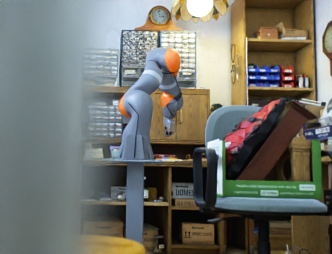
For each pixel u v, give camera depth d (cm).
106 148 359.6
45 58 10.6
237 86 350.9
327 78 323.6
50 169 10.4
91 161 10.5
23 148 11.0
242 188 184.5
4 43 10.5
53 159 10.4
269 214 168.6
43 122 10.4
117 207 355.8
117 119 356.0
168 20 350.3
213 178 178.7
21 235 10.8
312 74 338.8
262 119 189.8
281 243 326.6
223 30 374.9
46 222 10.2
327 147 268.4
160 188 335.1
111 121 355.8
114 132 342.1
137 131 249.7
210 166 178.4
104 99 367.3
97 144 10.7
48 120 10.5
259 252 188.2
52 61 10.6
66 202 10.3
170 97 298.3
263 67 349.5
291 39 340.8
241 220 334.4
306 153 187.5
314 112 292.9
